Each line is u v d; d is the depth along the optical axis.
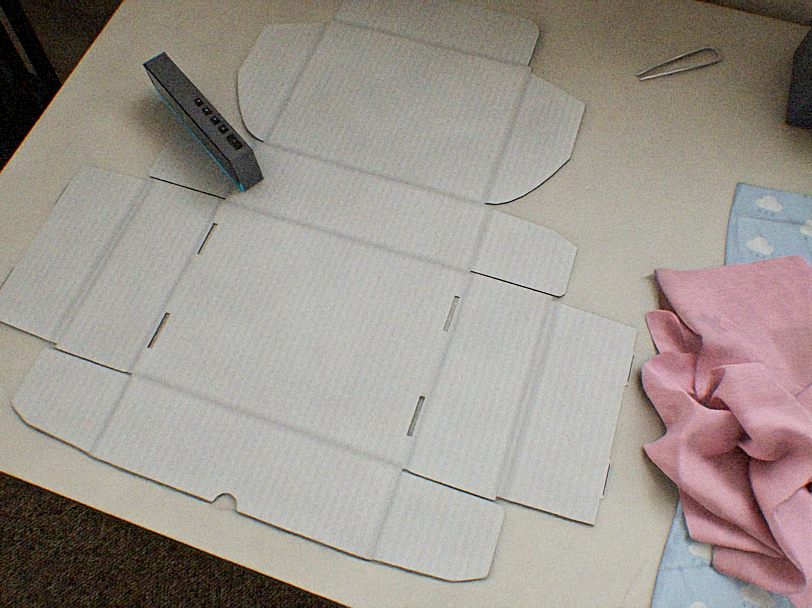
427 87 0.698
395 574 0.505
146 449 0.544
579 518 0.517
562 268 0.607
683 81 0.700
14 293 0.605
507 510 0.523
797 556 0.463
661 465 0.519
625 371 0.566
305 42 0.727
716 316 0.575
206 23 0.745
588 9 0.745
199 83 0.709
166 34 0.739
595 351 0.573
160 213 0.638
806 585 0.460
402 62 0.712
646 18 0.738
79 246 0.624
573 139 0.667
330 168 0.657
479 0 0.753
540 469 0.533
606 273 0.608
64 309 0.598
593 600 0.495
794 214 0.628
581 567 0.505
